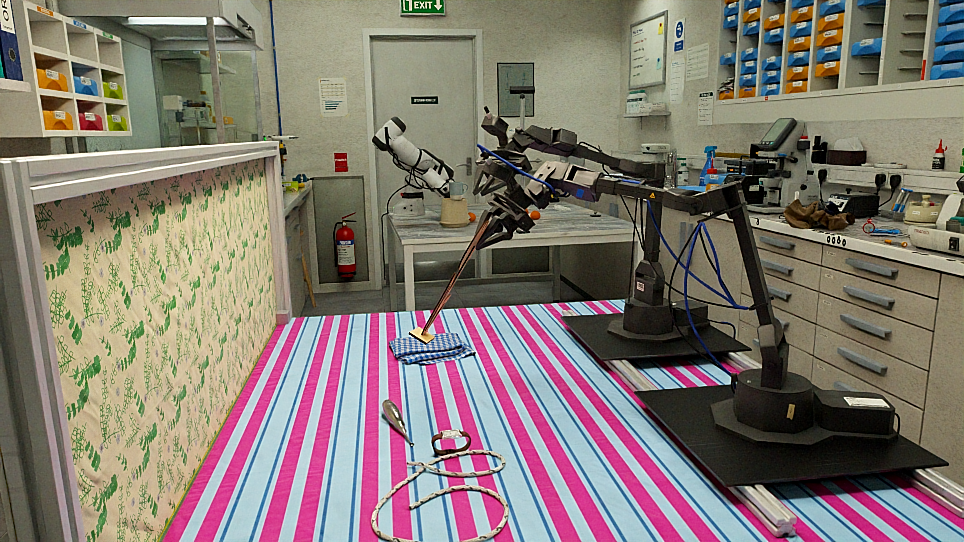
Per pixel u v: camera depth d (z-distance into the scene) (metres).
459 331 1.959
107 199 0.847
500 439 1.267
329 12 5.196
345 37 5.251
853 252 2.217
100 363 0.803
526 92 3.312
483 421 1.347
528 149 5.661
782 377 1.173
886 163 2.821
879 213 2.815
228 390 1.424
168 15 2.431
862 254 2.177
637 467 1.152
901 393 2.046
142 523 0.911
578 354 1.737
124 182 0.801
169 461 1.031
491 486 1.100
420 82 5.466
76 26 1.896
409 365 1.681
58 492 0.610
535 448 1.229
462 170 5.665
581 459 1.184
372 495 1.080
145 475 0.930
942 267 1.851
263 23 5.136
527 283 5.803
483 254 5.767
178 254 1.126
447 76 5.491
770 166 3.113
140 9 2.413
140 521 0.904
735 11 3.443
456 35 5.379
